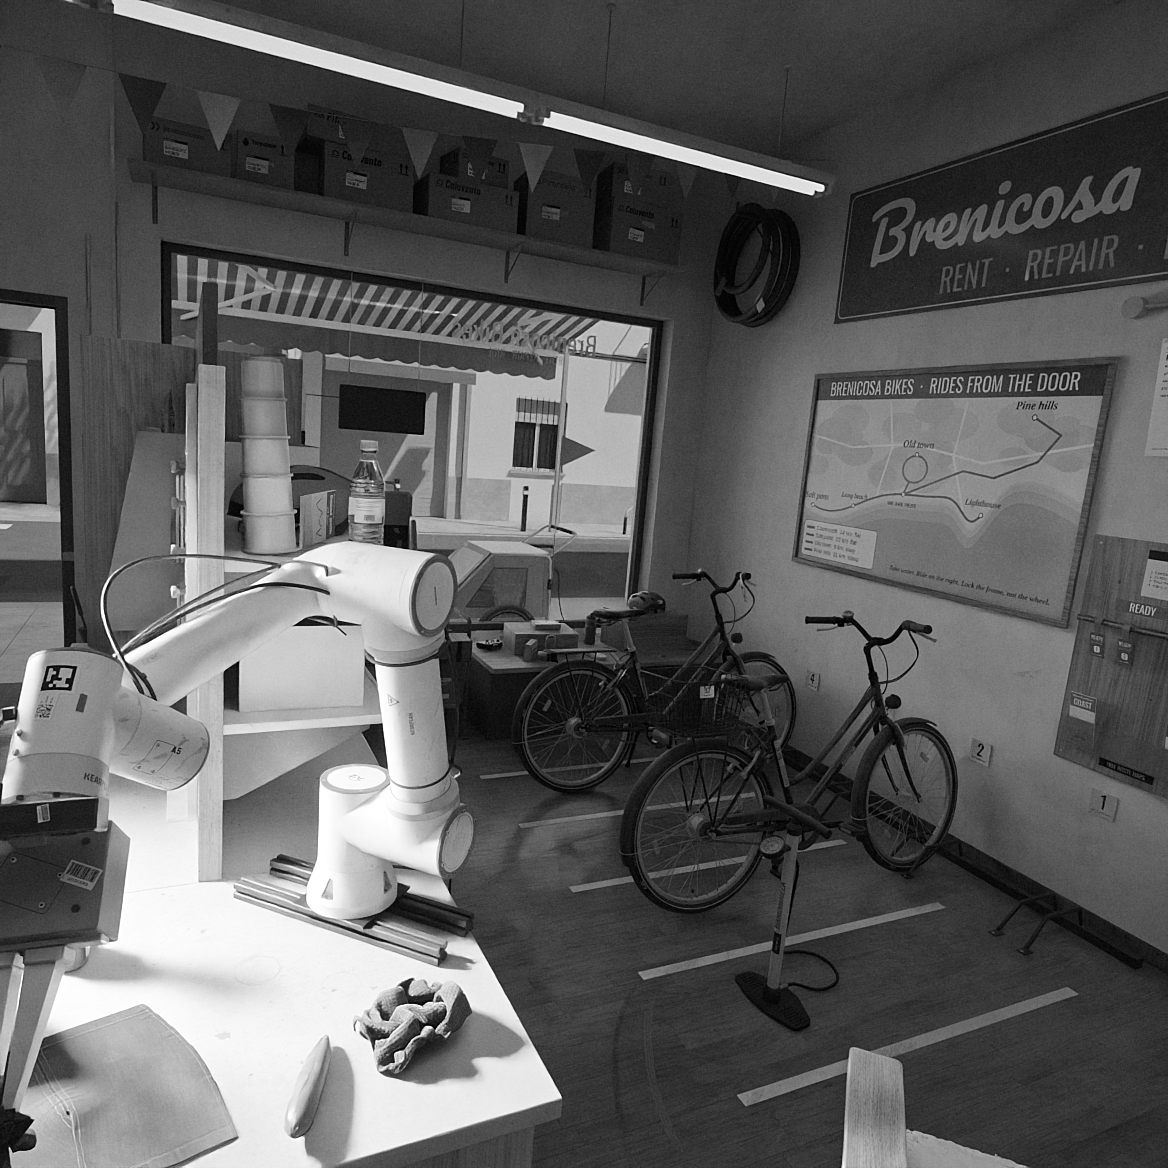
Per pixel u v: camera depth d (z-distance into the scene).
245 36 2.855
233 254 4.346
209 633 1.001
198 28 2.846
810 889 3.335
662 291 5.298
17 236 3.843
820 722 4.568
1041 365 3.367
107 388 2.713
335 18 3.711
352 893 1.333
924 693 3.925
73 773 0.704
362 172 4.115
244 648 1.043
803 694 4.693
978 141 3.652
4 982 0.635
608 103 4.391
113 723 0.763
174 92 3.994
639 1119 2.123
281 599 1.098
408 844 1.265
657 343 5.499
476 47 3.878
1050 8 3.174
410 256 4.602
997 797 3.573
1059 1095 2.325
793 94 4.102
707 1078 2.281
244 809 1.751
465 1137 0.997
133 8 2.714
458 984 1.251
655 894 2.990
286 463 1.484
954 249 3.750
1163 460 2.964
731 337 5.305
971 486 3.681
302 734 1.521
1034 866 3.418
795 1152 2.061
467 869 3.273
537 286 4.943
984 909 3.290
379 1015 1.132
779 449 4.879
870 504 4.224
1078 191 3.229
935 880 3.492
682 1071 2.299
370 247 4.504
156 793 1.791
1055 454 3.326
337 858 1.331
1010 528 3.508
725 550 5.368
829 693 4.504
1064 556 3.293
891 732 3.445
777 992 2.596
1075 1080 2.388
